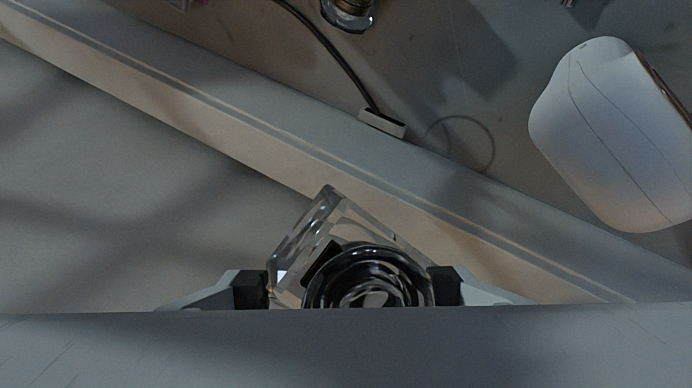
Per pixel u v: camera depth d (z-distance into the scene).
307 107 0.360
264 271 0.136
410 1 0.292
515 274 0.282
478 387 0.063
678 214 0.181
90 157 0.346
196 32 0.407
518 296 0.111
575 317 0.084
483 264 0.290
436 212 0.290
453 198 0.304
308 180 0.326
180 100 0.344
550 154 0.200
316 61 0.360
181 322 0.084
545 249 0.282
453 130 0.335
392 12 0.303
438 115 0.334
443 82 0.316
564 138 0.186
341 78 0.358
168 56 0.375
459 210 0.294
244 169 0.380
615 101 0.170
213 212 0.329
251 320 0.085
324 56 0.353
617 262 0.289
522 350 0.073
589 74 0.182
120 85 0.373
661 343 0.075
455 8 0.281
